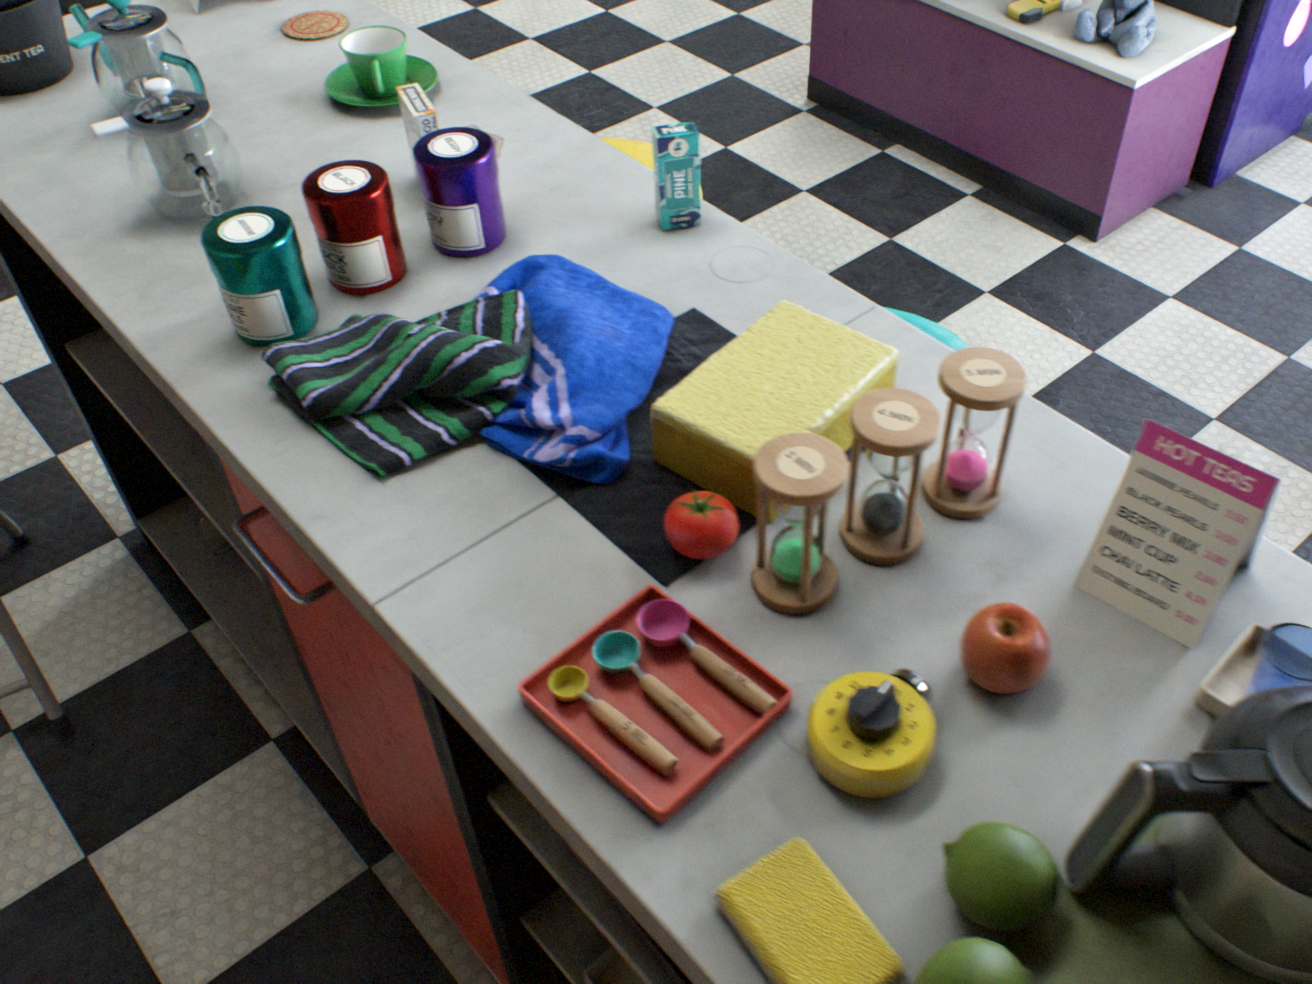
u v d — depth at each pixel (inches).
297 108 58.80
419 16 150.50
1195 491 34.38
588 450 39.92
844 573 37.74
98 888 68.71
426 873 62.05
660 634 35.76
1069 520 39.41
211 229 43.60
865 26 124.08
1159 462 34.78
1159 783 26.71
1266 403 99.04
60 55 60.16
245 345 45.69
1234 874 26.98
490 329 44.21
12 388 99.66
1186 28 110.96
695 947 29.24
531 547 38.46
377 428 41.70
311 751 75.18
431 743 44.33
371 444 41.33
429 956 66.01
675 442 39.75
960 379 36.47
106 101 59.22
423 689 40.76
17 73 58.85
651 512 39.53
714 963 28.96
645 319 45.27
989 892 28.20
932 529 39.09
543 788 32.30
